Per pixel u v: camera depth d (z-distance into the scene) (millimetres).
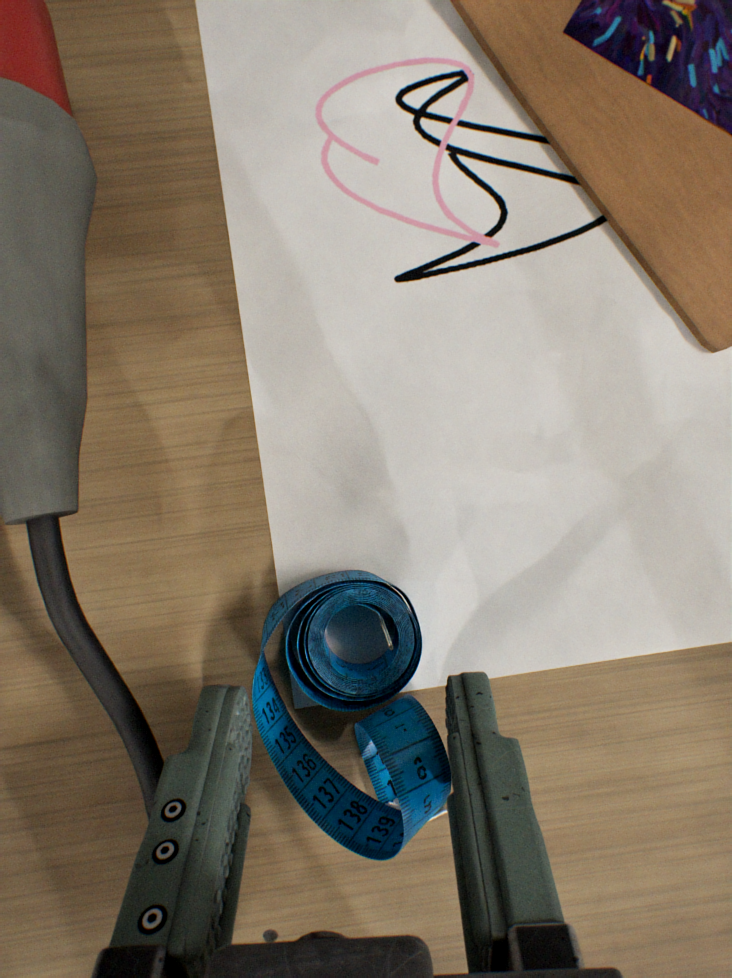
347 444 224
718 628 226
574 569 225
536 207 230
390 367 225
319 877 217
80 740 216
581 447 227
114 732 217
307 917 217
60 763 216
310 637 201
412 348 226
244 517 222
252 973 96
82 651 192
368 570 222
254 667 220
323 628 202
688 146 228
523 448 226
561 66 227
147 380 222
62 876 214
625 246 230
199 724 177
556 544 225
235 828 174
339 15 230
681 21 229
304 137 228
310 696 202
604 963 220
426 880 219
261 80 228
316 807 205
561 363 228
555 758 222
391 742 186
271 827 218
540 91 227
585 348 228
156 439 222
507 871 139
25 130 173
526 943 127
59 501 182
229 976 96
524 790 156
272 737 207
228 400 223
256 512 222
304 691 202
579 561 225
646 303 230
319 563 221
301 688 202
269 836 217
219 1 229
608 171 227
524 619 223
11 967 213
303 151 227
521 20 227
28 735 216
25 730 216
